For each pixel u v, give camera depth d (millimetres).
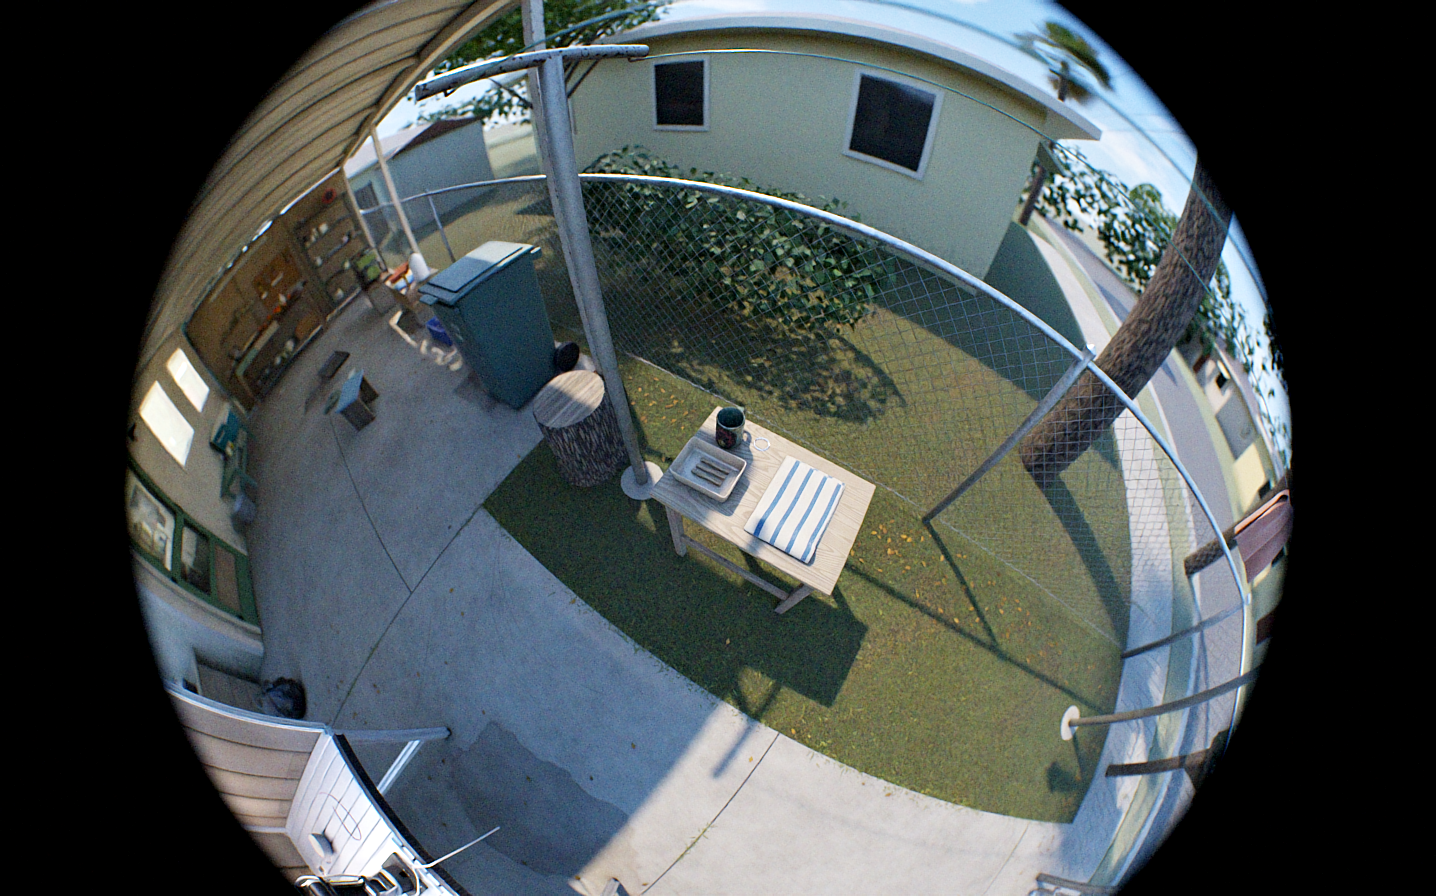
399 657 1224
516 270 1426
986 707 1151
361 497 1669
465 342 1566
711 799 1043
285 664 971
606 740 1162
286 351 2596
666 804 1026
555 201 1168
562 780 1048
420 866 289
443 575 1473
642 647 1373
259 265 1411
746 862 873
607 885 731
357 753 863
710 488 1072
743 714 1237
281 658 979
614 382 1143
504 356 1669
